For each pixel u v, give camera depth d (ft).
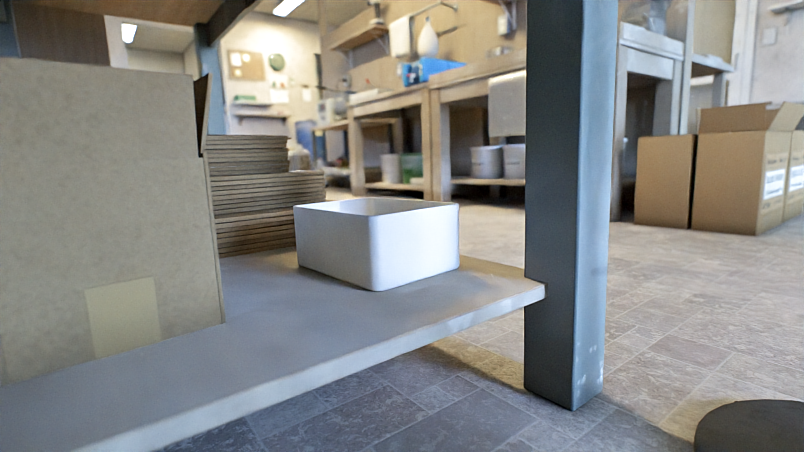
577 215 1.461
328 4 19.071
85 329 1.074
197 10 4.954
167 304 1.198
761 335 2.152
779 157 4.715
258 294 1.595
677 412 1.554
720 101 7.934
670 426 1.477
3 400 0.920
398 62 12.035
